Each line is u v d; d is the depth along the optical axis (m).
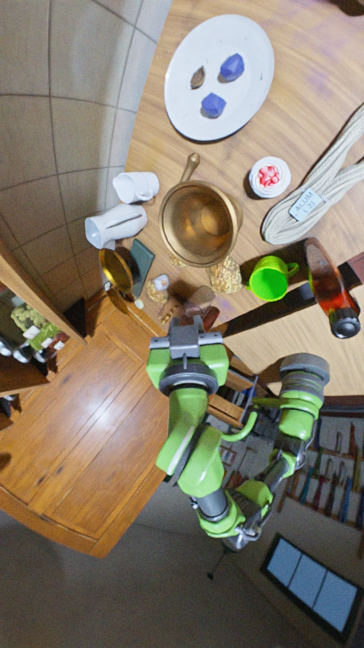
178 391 0.128
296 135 0.111
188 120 0.153
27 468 0.325
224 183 0.227
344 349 0.272
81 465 0.467
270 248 0.269
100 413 0.630
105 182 0.308
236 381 1.722
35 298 0.184
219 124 0.143
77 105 0.103
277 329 0.380
